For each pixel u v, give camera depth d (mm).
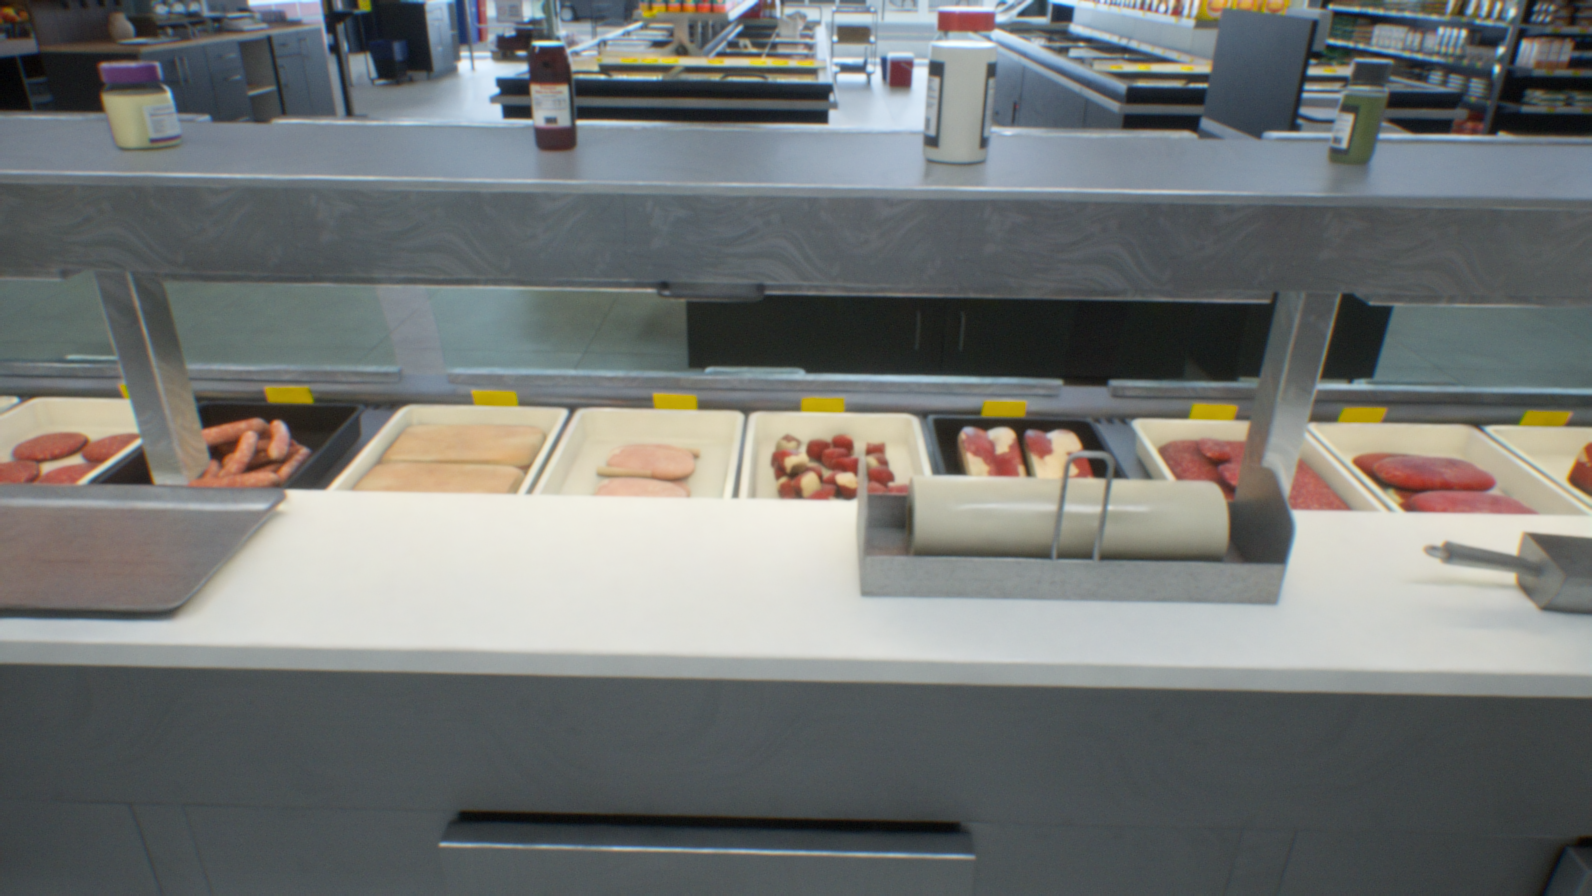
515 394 1793
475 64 14684
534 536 1084
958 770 1116
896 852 1122
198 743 1117
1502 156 1183
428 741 1111
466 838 1132
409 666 917
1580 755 1092
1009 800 1133
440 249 1036
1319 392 1920
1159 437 1747
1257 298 1053
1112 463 922
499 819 1716
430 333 4339
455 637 922
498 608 964
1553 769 1101
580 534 1089
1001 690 1067
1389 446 1745
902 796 1133
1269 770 1108
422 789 1141
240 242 1037
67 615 944
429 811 1155
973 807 1139
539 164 1057
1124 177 1037
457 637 922
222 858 1193
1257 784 1117
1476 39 8495
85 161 1038
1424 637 942
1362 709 1070
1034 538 982
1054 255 1028
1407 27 9481
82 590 979
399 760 1123
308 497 1154
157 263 1048
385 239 1033
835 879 1135
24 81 8379
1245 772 1110
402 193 1012
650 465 1594
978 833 1156
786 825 1700
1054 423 1740
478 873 1141
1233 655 914
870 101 11525
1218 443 1637
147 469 1593
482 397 1797
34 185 1015
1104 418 1888
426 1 12450
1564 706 1064
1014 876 1184
